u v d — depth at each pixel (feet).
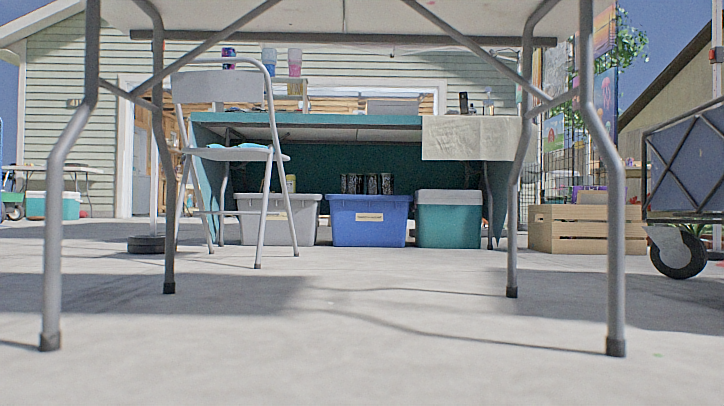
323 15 3.754
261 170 10.980
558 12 3.637
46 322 2.415
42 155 24.036
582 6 2.832
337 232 8.902
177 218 6.021
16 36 23.705
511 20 3.804
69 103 24.048
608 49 10.244
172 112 41.735
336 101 37.807
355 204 8.868
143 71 24.168
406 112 8.682
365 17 3.783
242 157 6.689
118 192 23.944
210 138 9.612
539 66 14.075
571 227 8.071
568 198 8.207
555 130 12.858
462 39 3.296
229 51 9.036
